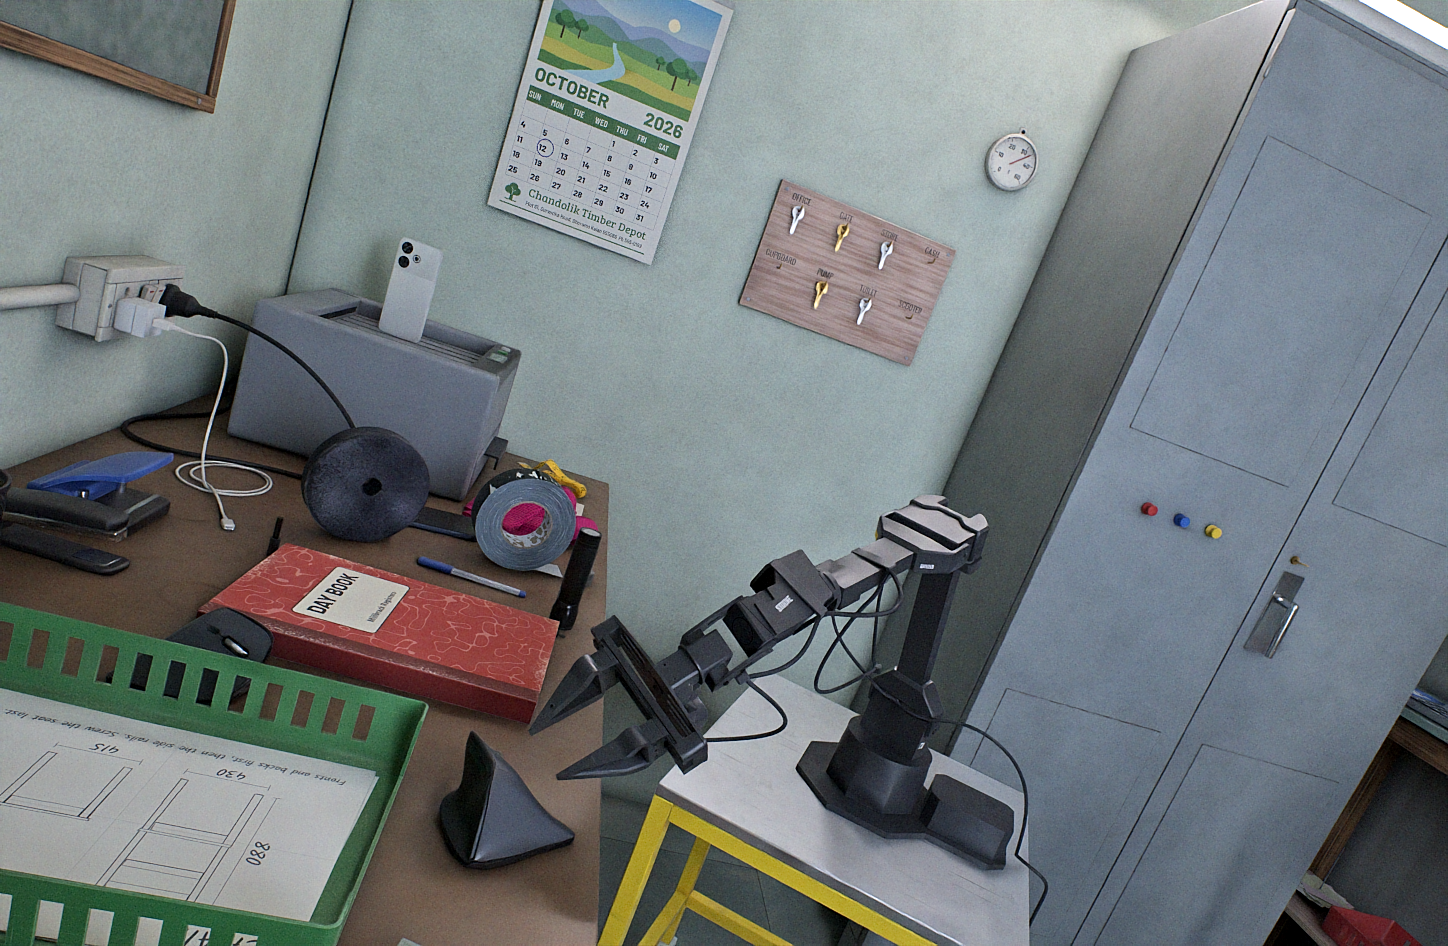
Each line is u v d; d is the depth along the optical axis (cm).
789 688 145.7
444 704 85.1
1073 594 158.8
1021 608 158.0
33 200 89.3
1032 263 189.2
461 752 78.8
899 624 201.8
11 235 87.7
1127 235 159.9
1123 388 148.5
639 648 75.9
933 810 116.1
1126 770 171.8
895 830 113.0
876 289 184.6
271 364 130.2
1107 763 170.7
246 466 123.6
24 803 56.5
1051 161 183.5
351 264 169.5
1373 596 168.7
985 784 137.6
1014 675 161.9
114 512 85.5
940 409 195.7
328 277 169.6
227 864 57.6
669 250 177.4
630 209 172.6
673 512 193.5
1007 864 116.8
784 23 168.4
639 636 200.9
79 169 95.2
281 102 141.2
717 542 197.0
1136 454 152.5
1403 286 150.7
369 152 164.4
